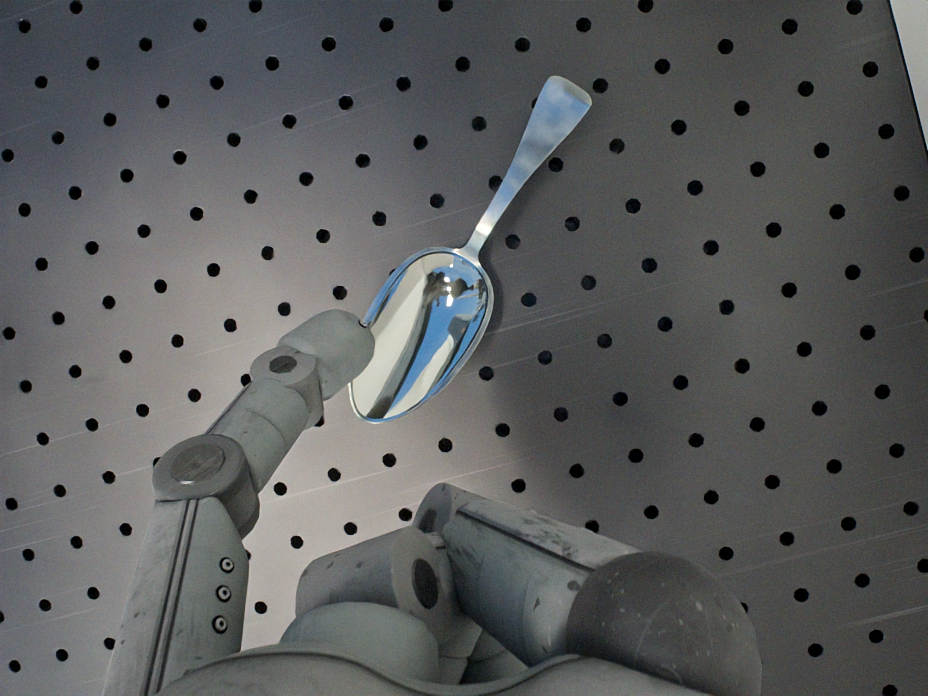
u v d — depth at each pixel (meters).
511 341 0.246
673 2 0.231
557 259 0.242
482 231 0.227
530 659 0.083
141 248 0.256
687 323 0.240
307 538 0.259
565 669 0.065
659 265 0.239
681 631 0.065
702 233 0.237
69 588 0.270
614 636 0.068
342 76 0.244
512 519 0.104
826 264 0.234
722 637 0.065
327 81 0.244
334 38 0.243
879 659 0.243
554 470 0.248
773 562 0.244
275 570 0.261
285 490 0.265
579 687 0.062
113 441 0.263
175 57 0.249
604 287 0.241
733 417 0.241
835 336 0.235
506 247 0.243
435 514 0.126
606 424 0.245
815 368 0.237
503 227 0.243
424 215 0.245
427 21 0.239
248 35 0.245
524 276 0.244
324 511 0.258
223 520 0.132
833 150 0.231
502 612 0.089
